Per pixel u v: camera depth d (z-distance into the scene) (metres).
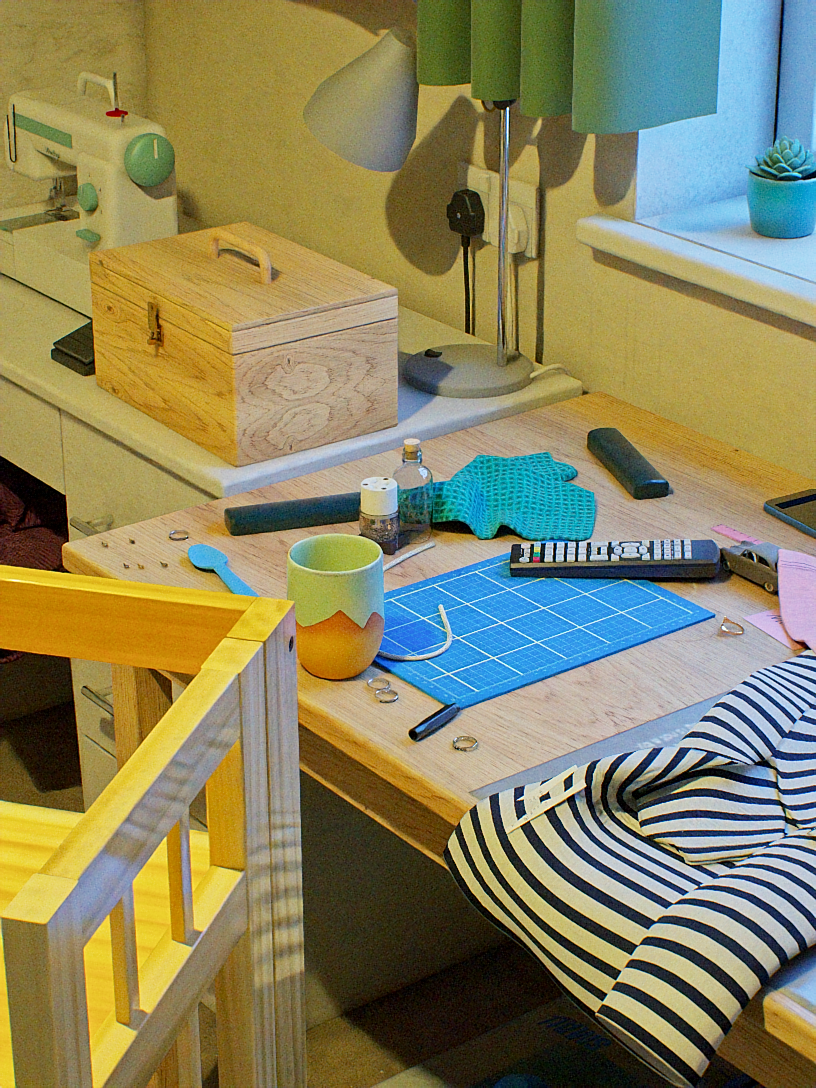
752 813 1.865
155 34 3.407
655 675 2.103
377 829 2.860
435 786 1.932
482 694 2.065
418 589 2.257
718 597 2.246
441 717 2.015
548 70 2.492
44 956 0.940
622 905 1.755
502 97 2.571
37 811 1.262
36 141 3.063
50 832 1.243
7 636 1.234
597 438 2.563
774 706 1.963
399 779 1.970
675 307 2.673
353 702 2.059
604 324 2.778
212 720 1.098
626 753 1.877
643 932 1.730
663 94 2.467
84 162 2.963
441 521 2.368
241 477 2.543
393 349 2.631
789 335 2.541
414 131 2.735
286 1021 1.262
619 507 2.439
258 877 1.188
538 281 2.856
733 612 2.217
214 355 2.542
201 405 2.593
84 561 2.332
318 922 2.851
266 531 2.384
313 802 2.782
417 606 2.223
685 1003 1.656
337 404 2.612
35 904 0.946
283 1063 1.265
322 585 2.044
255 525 2.378
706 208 2.734
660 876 1.782
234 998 1.203
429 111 2.942
